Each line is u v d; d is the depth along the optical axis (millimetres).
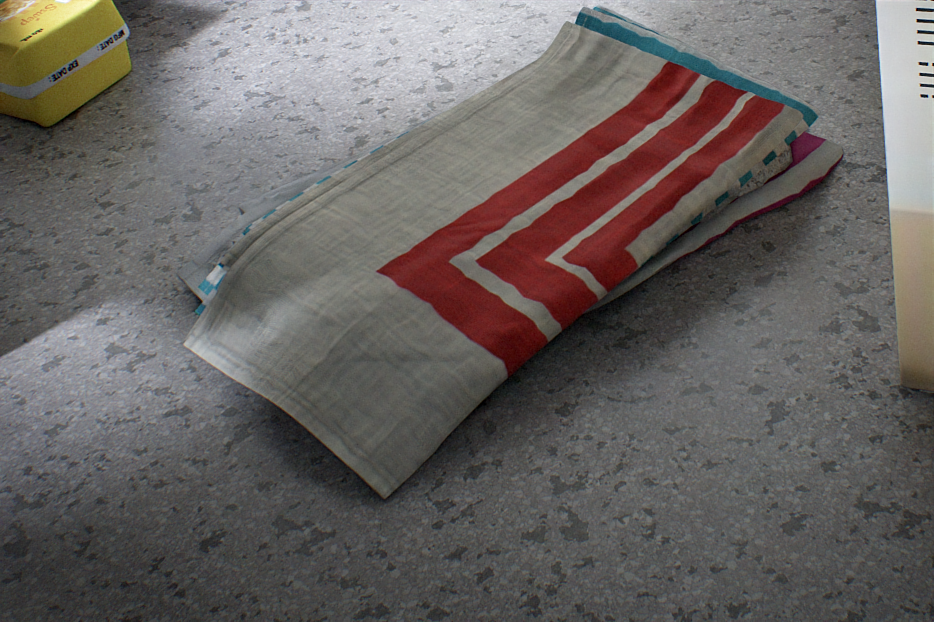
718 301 572
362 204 606
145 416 564
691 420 522
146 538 512
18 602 497
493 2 796
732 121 615
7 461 554
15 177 718
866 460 496
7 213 693
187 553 504
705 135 612
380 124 711
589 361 554
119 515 523
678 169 596
